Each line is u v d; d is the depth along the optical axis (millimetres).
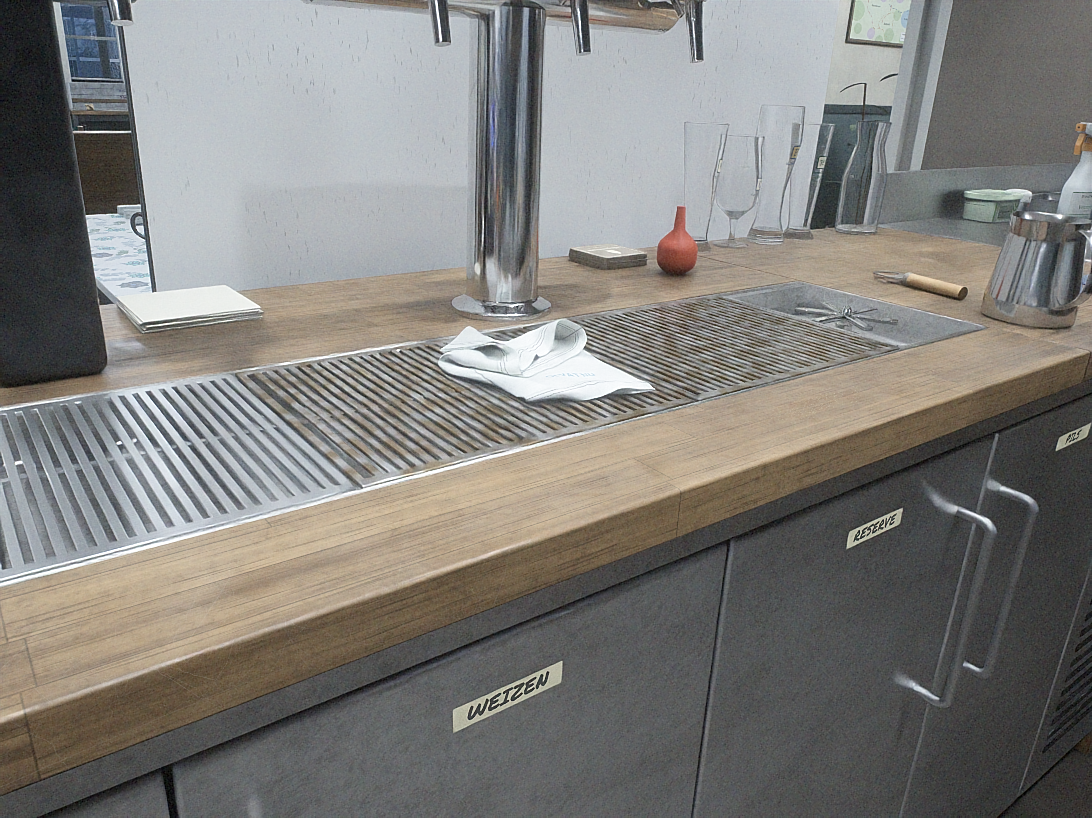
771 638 760
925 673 1006
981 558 900
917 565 897
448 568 479
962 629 933
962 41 2718
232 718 445
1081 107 2480
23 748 364
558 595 569
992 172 2049
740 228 1682
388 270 1239
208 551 485
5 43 640
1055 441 1023
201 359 807
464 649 534
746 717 778
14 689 373
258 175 1085
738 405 744
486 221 954
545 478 592
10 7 635
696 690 711
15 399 694
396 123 1177
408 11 840
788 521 715
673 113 1480
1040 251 1019
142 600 438
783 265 1356
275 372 789
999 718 1233
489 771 584
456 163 1262
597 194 1434
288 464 599
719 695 737
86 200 2666
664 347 908
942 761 1142
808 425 705
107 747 387
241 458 607
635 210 1503
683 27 1434
